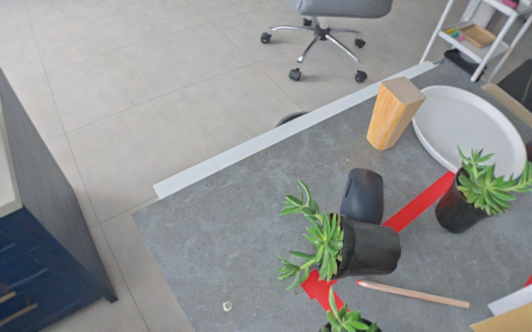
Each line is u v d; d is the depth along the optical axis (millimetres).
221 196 507
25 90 1761
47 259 743
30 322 897
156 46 2138
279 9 2634
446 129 655
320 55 2271
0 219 573
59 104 1721
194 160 1595
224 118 1789
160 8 2466
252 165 550
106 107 1745
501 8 1451
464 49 1711
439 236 505
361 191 491
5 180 574
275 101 1918
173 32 2263
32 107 1685
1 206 542
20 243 649
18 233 627
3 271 671
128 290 1179
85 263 908
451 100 721
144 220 466
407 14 2924
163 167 1548
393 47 2485
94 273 964
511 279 467
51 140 1562
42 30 2156
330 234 415
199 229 469
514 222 537
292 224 492
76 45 2073
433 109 690
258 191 521
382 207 493
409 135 640
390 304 429
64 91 1789
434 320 419
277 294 424
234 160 556
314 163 568
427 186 566
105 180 1463
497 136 665
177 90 1887
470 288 453
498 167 606
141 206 1407
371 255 400
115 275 1206
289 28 2156
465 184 460
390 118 544
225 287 422
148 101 1807
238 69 2066
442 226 515
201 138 1684
